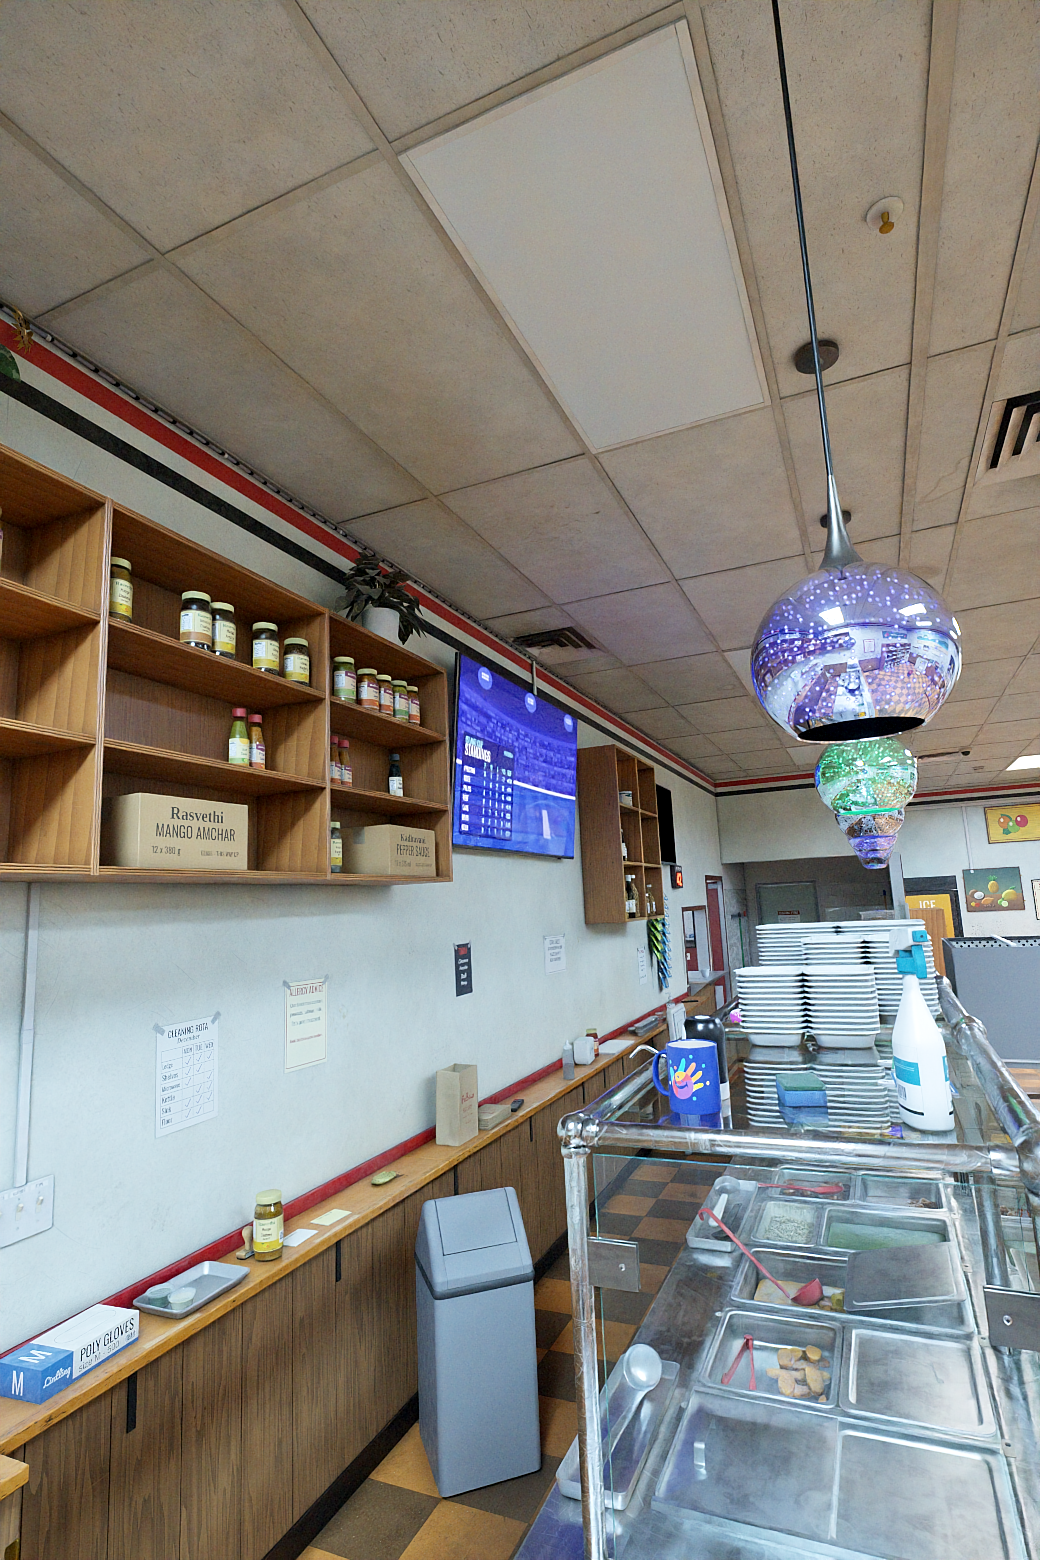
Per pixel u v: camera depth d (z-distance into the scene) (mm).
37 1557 1678
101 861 1869
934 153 1634
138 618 2187
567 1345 3404
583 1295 1102
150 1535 1921
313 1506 2417
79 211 1683
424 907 3417
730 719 6804
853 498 3075
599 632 4463
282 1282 2408
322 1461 2482
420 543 3282
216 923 2340
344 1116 2782
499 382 2298
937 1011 1888
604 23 1369
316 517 2975
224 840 2043
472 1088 3296
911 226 1820
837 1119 3455
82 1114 1894
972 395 2461
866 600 899
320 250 1811
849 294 2021
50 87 1430
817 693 927
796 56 1438
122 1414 1889
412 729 2946
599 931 5490
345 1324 2649
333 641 2781
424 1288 2780
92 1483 1804
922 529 3366
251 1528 2202
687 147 1595
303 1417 2428
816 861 11319
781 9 1360
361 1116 2869
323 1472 2481
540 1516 1268
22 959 1802
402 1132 3092
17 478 1684
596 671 5203
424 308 2000
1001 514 3254
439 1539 2381
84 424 2102
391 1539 2389
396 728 2918
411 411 2411
